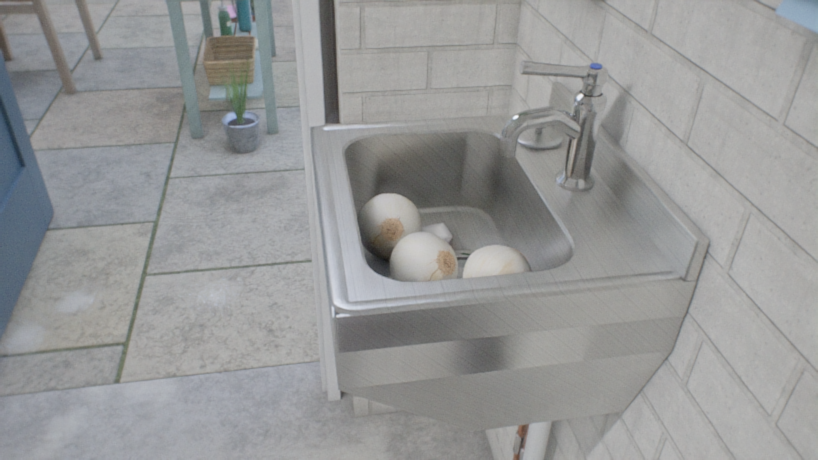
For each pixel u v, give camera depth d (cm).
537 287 63.5
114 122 288.8
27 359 172.6
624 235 71.5
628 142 77.5
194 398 163.2
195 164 260.0
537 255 79.3
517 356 67.3
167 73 336.4
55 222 224.7
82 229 221.7
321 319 152.4
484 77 115.3
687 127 65.5
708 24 60.9
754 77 55.4
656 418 76.3
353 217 73.0
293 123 292.4
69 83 309.1
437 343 64.2
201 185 247.1
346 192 77.3
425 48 110.4
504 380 70.2
